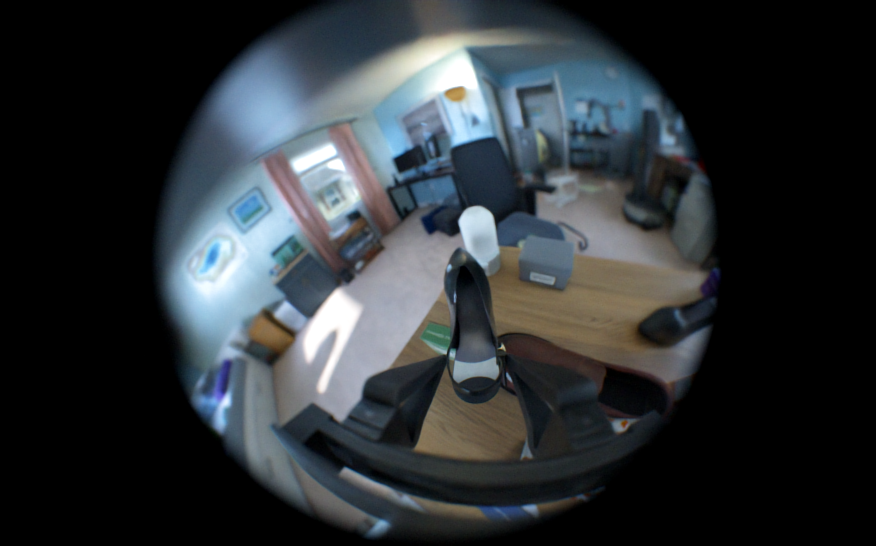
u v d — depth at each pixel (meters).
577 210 1.512
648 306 0.146
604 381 0.113
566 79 1.379
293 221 1.721
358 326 1.415
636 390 0.072
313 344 1.399
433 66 1.302
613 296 0.207
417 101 1.831
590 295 0.238
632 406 0.063
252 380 0.763
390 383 0.058
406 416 0.067
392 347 1.125
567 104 1.754
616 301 0.197
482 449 0.132
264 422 0.503
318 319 1.729
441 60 1.199
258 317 1.239
